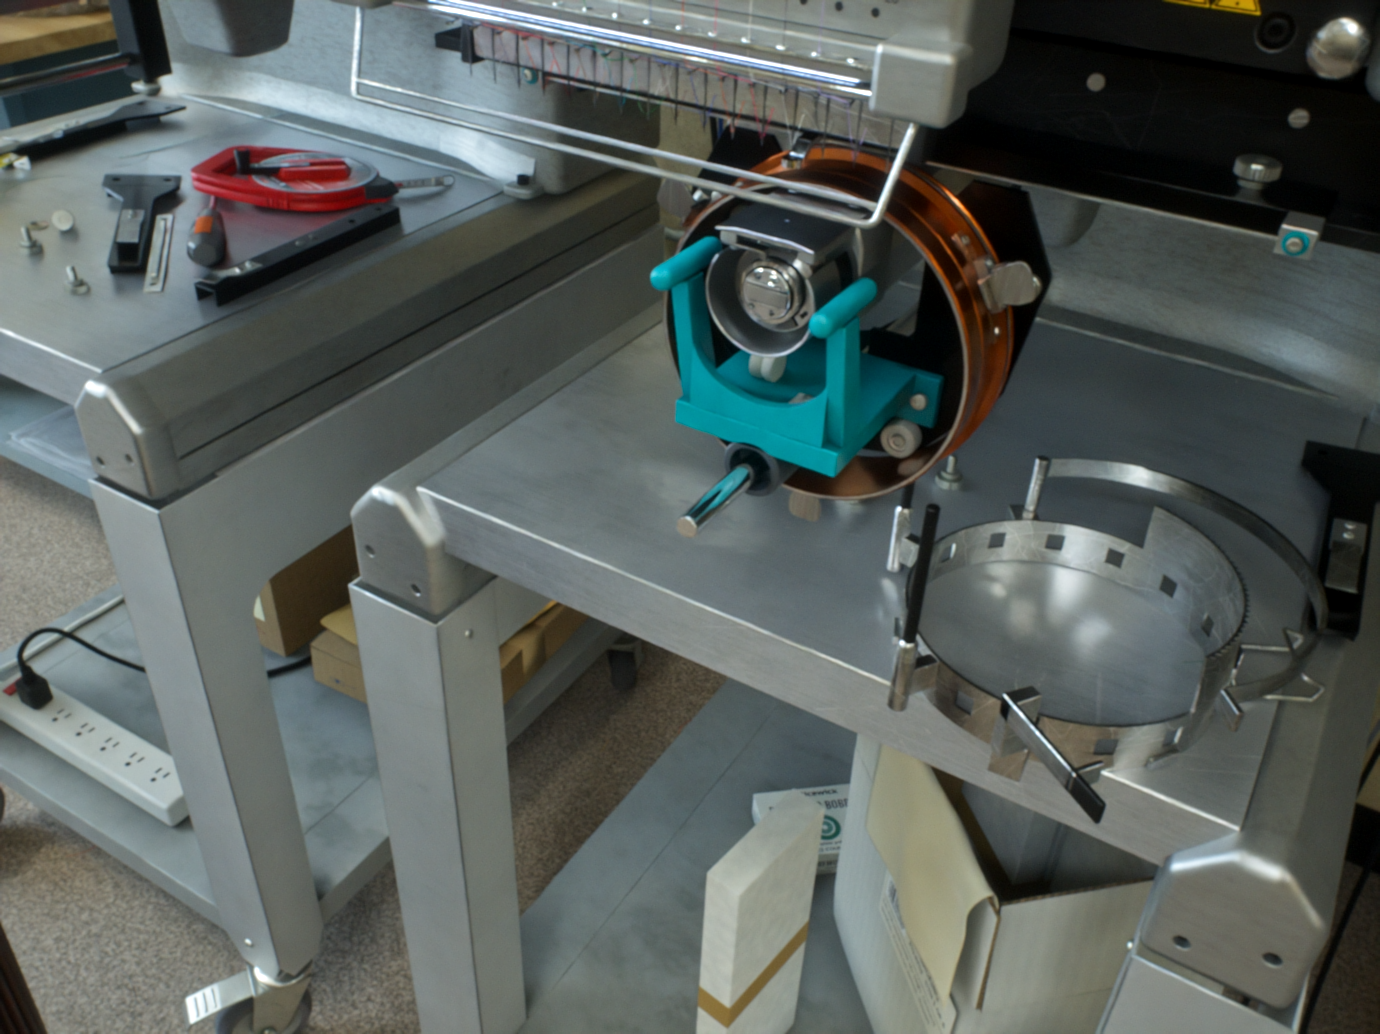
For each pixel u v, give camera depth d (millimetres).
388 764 924
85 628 1573
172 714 1052
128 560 953
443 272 1097
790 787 1396
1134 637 676
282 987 1258
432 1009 1103
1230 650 584
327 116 1343
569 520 746
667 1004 1164
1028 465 820
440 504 764
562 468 794
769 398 580
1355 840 1583
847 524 754
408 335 1081
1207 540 649
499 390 1213
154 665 1023
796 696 671
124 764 1341
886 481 610
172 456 893
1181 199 515
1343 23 450
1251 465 831
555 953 1205
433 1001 1093
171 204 1139
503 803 963
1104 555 712
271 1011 1281
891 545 702
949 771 636
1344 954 1488
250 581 998
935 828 912
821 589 700
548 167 1182
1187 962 599
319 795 1359
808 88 440
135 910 1471
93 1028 1345
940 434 624
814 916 1253
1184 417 882
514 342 1208
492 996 1065
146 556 934
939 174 617
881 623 677
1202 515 778
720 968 968
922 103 408
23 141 1215
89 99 1608
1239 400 906
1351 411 898
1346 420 887
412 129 1292
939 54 399
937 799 920
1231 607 631
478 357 1165
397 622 821
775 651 668
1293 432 870
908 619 583
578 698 1800
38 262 1022
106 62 1066
